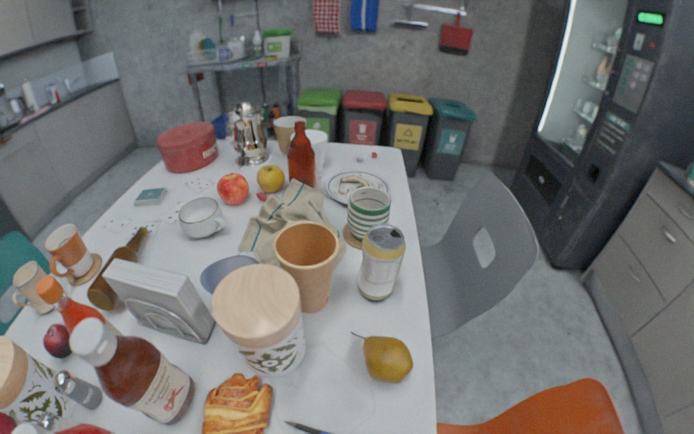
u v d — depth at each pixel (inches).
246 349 11.01
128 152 106.67
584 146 42.66
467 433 17.53
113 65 84.71
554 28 57.44
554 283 50.55
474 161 94.95
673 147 27.05
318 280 14.41
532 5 55.21
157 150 106.79
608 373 31.55
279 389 13.05
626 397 26.63
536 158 68.25
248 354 11.51
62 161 70.36
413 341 15.23
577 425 9.49
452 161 79.44
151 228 23.20
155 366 9.35
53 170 66.98
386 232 15.60
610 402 8.13
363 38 74.09
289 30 67.39
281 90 73.12
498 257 23.34
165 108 97.21
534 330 42.26
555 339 39.91
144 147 110.88
